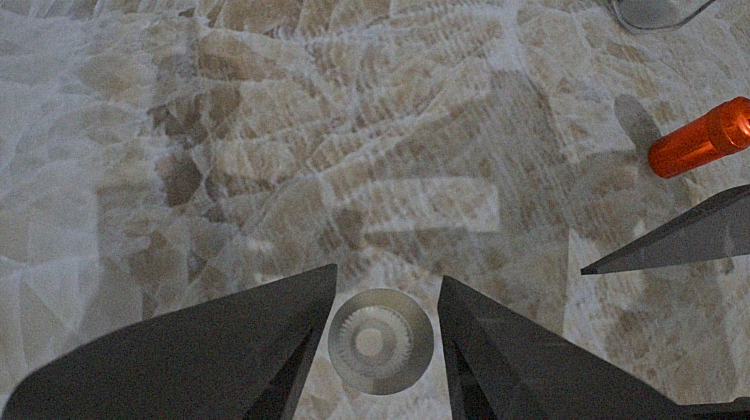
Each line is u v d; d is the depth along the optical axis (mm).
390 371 85
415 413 221
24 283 215
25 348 208
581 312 238
